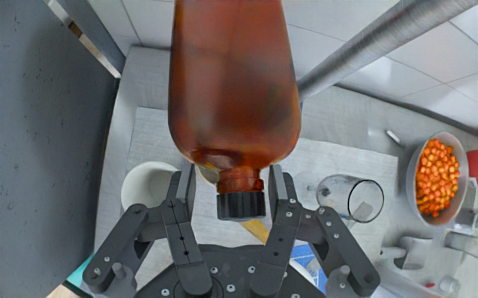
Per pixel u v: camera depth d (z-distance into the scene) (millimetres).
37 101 430
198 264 115
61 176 579
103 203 562
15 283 341
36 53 388
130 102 579
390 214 638
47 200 510
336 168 541
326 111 627
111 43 599
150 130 504
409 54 402
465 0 111
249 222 488
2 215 331
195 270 112
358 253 127
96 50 1171
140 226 144
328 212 151
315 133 622
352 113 635
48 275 493
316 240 156
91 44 1168
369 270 117
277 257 122
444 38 310
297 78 623
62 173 583
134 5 419
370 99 643
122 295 112
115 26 510
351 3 319
